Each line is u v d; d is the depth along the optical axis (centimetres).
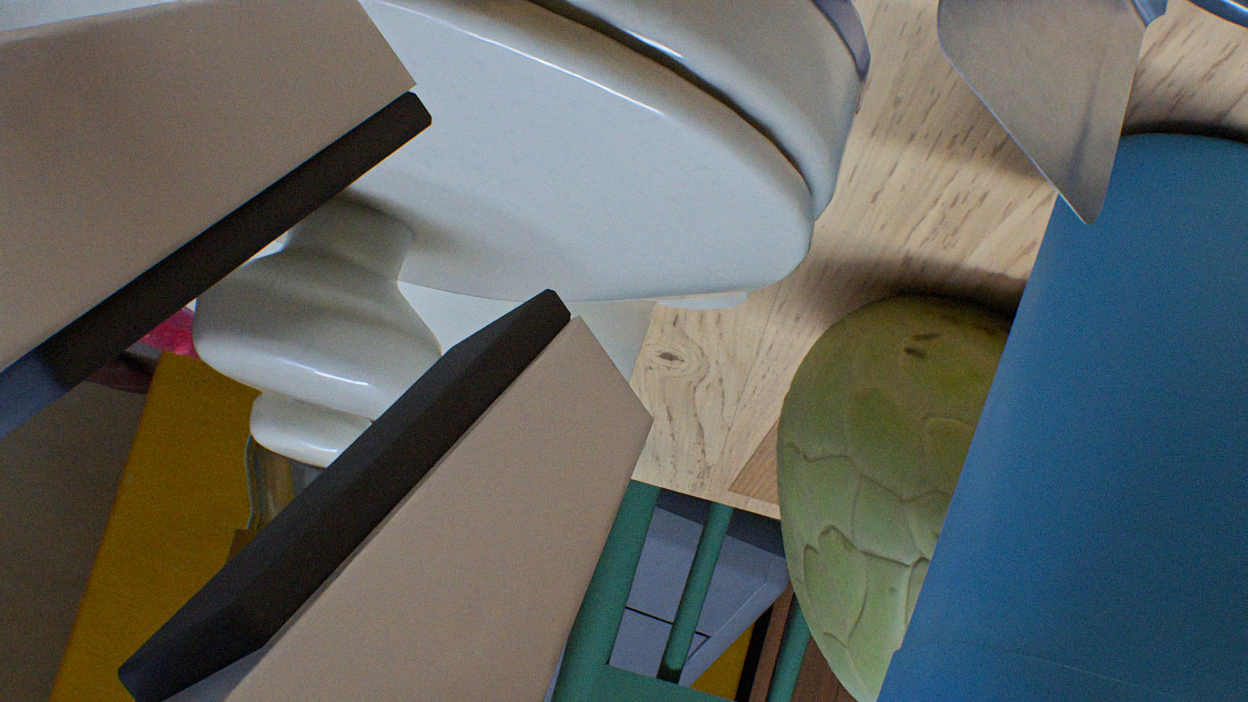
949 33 23.8
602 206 19.4
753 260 21.1
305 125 9.4
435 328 35.2
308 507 8.9
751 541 189.8
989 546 32.0
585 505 9.8
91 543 293.8
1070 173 27.5
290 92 9.5
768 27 18.7
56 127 8.1
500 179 19.0
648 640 191.6
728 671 223.9
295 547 8.2
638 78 17.8
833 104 20.0
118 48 8.6
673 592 188.3
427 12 17.2
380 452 9.0
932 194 40.4
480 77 17.7
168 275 8.4
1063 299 33.2
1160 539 31.2
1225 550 31.3
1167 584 31.0
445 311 34.3
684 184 19.1
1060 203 34.9
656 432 74.1
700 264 21.0
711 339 57.6
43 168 7.9
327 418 38.0
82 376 7.8
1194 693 30.7
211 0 9.3
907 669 33.1
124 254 8.1
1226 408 31.8
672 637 125.1
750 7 18.5
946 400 44.2
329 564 8.3
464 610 8.7
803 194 20.0
